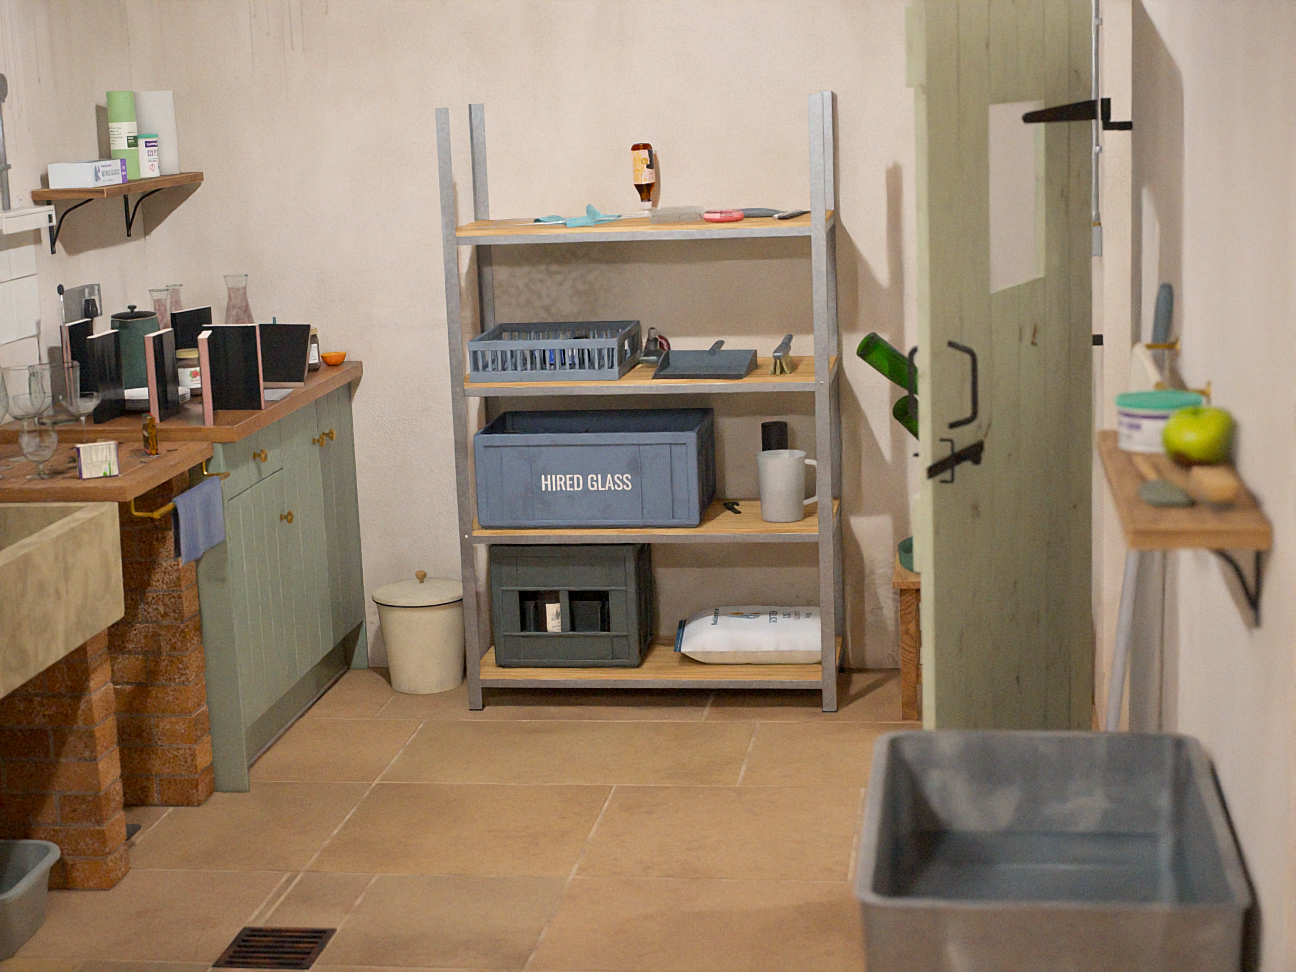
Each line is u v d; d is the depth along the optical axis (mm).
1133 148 4185
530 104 5993
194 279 6234
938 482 3597
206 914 4553
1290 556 2143
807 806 5065
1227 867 2450
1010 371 3884
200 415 5314
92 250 5859
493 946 4331
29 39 5477
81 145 5792
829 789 5176
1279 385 2209
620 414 6105
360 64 6039
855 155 5893
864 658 6172
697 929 4375
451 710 5936
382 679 6264
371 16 6008
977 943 2385
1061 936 2369
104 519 4553
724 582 6187
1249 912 2492
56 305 5626
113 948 4393
